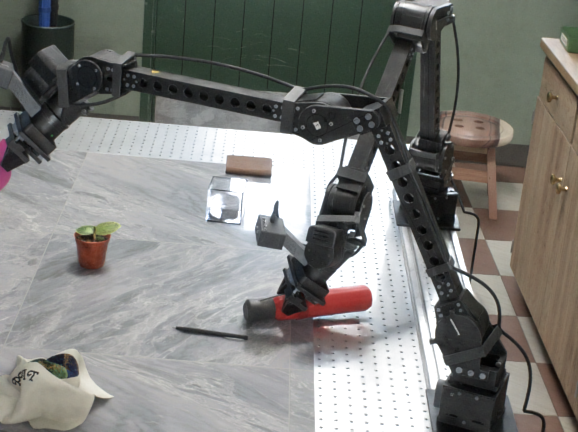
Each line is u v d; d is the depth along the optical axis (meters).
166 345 2.348
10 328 2.354
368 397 2.245
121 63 2.131
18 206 2.862
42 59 2.181
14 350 2.283
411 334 2.474
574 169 3.670
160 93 2.140
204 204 2.967
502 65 5.359
